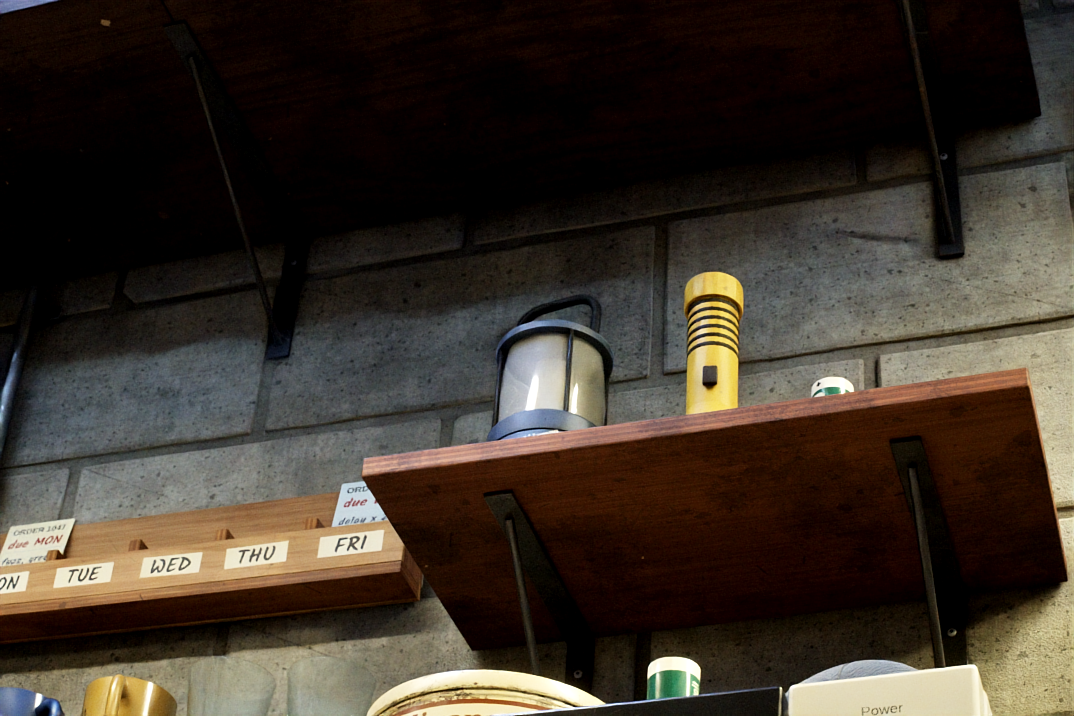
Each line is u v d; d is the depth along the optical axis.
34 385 2.274
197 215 2.258
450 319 2.141
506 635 1.857
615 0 1.982
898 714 1.202
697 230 2.110
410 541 1.751
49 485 2.175
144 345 2.257
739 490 1.664
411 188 2.203
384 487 1.694
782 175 2.120
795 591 1.771
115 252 2.314
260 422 2.143
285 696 1.920
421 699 1.413
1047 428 1.840
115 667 2.003
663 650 1.827
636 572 1.764
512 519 1.703
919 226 2.025
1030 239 1.973
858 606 1.784
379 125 2.134
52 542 2.105
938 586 1.745
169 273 2.313
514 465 1.658
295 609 1.963
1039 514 1.663
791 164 2.125
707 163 2.144
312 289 2.228
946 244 1.993
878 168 2.087
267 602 1.957
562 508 1.699
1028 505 1.655
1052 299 1.923
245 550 1.970
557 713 1.275
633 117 2.101
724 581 1.766
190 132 2.159
